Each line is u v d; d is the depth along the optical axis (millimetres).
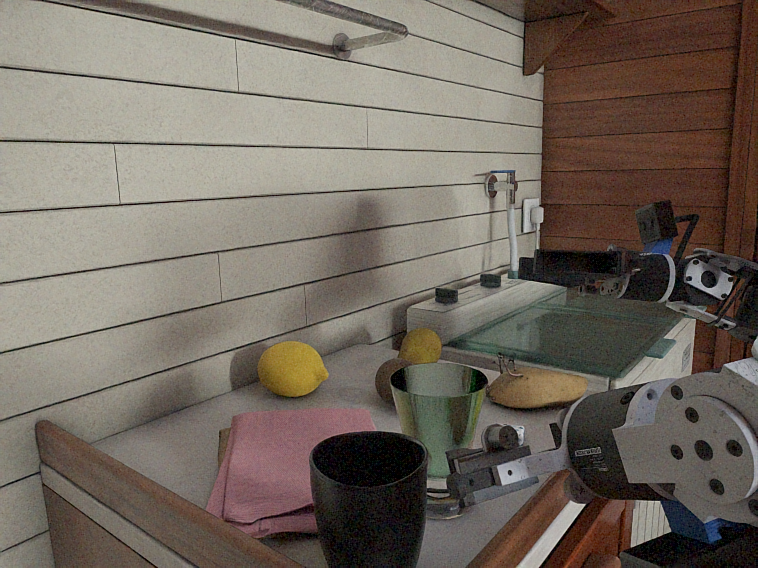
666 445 232
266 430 617
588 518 598
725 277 629
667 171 1381
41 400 608
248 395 783
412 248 1124
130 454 622
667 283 625
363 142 978
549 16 1350
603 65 1431
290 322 885
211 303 768
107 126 635
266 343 851
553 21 1360
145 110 668
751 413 202
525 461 299
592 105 1464
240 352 814
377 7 973
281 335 876
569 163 1524
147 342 699
